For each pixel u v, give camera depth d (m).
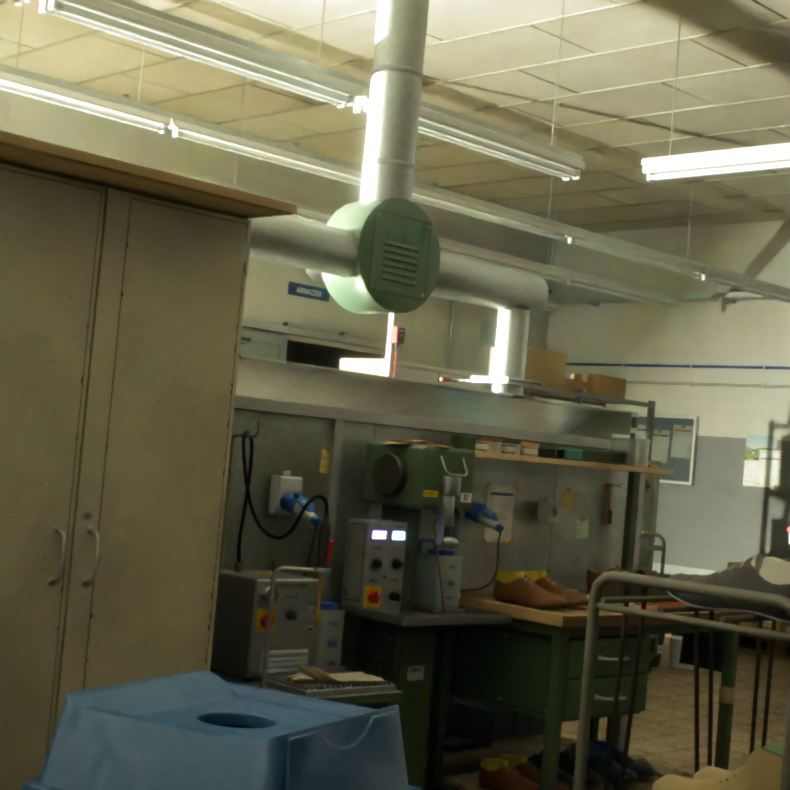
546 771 4.456
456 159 10.803
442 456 4.409
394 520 4.526
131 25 4.452
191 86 9.283
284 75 4.897
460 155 10.652
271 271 11.365
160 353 3.498
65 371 3.311
